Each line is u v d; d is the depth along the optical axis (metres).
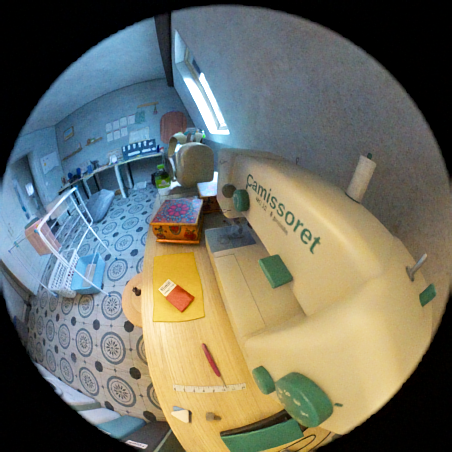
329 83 0.084
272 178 0.111
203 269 0.356
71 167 1.344
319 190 0.091
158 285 0.302
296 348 0.052
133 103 1.254
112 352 0.484
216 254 0.304
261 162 0.136
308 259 0.084
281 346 0.068
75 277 0.722
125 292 0.507
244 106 0.445
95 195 1.504
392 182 0.101
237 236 0.352
